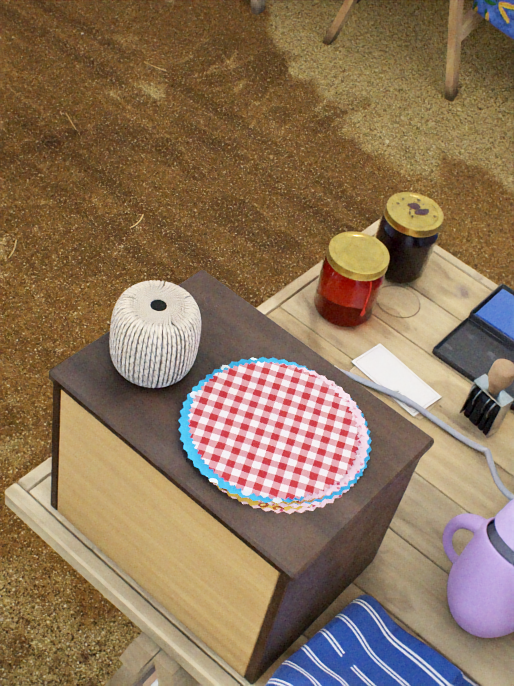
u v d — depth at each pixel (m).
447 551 0.931
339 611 0.910
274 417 0.798
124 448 0.788
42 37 2.784
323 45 2.974
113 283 2.206
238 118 2.670
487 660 0.899
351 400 0.825
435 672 0.868
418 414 1.075
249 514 0.745
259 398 0.808
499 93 2.955
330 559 0.794
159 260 2.274
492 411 1.045
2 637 1.644
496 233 2.523
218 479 0.754
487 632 0.885
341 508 0.761
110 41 2.819
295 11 3.080
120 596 0.887
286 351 0.856
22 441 1.902
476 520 0.885
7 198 2.332
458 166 2.683
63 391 0.807
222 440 0.776
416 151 2.697
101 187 2.406
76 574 1.741
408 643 0.887
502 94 2.954
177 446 0.775
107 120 2.580
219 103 2.701
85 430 0.815
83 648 1.655
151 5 2.977
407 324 1.162
